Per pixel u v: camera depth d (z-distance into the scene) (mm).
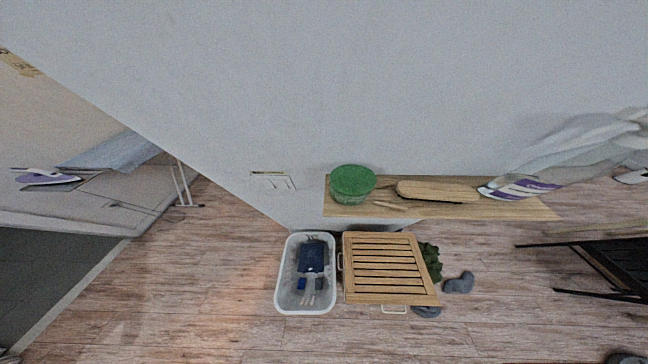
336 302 1060
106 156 1032
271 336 943
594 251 952
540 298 1071
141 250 1319
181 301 1068
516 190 298
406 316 1006
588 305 1042
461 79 189
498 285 1127
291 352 896
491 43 157
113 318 1006
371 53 167
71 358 883
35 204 917
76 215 1065
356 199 296
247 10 140
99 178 1166
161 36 157
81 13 143
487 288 1114
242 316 1010
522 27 146
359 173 299
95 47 167
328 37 156
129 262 1251
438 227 1461
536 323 980
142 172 1427
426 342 922
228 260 1258
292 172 407
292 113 239
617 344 913
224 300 1071
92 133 1128
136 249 1326
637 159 2009
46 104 946
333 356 884
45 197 949
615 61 169
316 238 1389
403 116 240
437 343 919
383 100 216
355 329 964
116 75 193
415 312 1020
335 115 241
